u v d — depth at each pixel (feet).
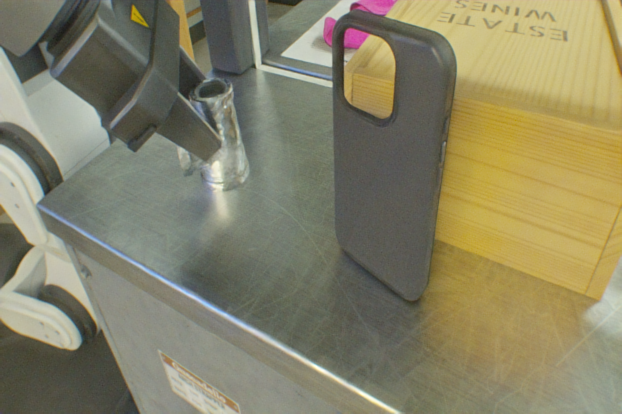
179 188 1.206
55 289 2.664
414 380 0.770
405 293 0.878
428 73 0.634
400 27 0.659
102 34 0.795
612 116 0.795
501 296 0.896
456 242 0.995
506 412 0.721
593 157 0.755
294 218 1.093
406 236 0.809
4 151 1.927
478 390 0.751
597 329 0.830
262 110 1.520
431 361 0.795
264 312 0.888
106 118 0.878
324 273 0.957
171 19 1.047
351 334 0.842
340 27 0.724
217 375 1.100
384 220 0.839
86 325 2.698
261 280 0.950
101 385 2.814
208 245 1.036
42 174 2.016
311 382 0.827
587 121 0.746
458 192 0.931
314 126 1.425
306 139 1.367
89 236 1.083
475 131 0.846
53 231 1.200
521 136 0.805
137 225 1.100
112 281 1.182
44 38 0.809
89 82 0.838
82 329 2.721
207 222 1.097
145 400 1.584
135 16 0.910
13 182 1.948
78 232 1.103
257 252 1.012
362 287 0.925
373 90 0.921
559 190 0.814
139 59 0.853
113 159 1.327
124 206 1.158
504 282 0.922
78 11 0.815
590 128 0.736
